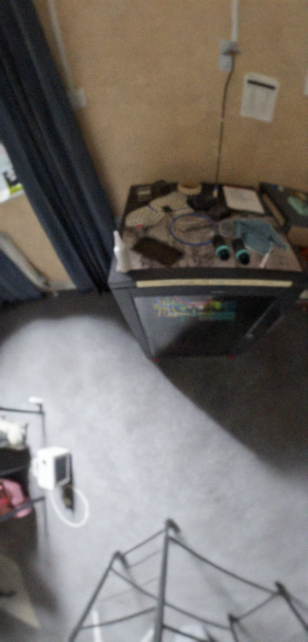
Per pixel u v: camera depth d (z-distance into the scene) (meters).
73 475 0.962
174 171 0.729
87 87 0.322
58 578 0.504
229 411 1.102
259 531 0.700
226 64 0.234
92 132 0.518
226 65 0.238
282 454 0.933
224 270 0.483
